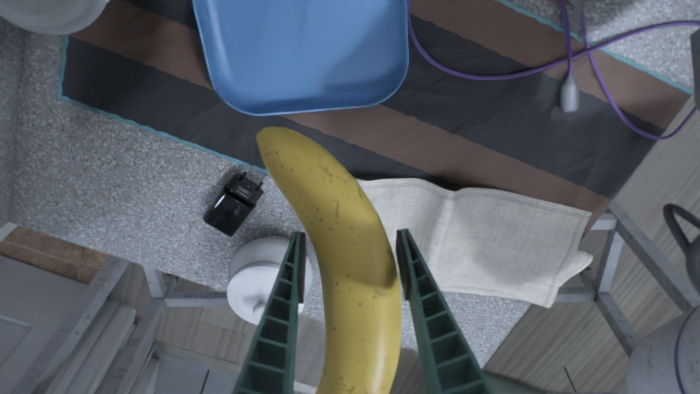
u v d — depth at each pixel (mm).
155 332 1856
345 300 198
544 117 471
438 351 164
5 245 1668
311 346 1881
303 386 1987
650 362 338
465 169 498
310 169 208
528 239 527
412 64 448
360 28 430
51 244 1663
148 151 494
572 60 444
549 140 482
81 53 446
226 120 475
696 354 260
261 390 159
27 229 1635
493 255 542
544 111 468
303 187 208
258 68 448
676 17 425
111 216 532
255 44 438
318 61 445
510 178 502
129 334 1794
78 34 437
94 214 531
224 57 443
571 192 510
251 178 507
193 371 1957
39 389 967
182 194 517
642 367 355
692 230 1607
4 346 1444
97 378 1527
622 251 1651
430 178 504
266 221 532
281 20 428
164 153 495
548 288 552
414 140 484
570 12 425
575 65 446
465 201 503
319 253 207
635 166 492
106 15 429
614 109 462
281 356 162
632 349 1357
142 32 436
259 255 491
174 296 1602
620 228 1416
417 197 510
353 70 448
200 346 1888
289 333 163
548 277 549
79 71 453
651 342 354
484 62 446
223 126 479
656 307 1770
